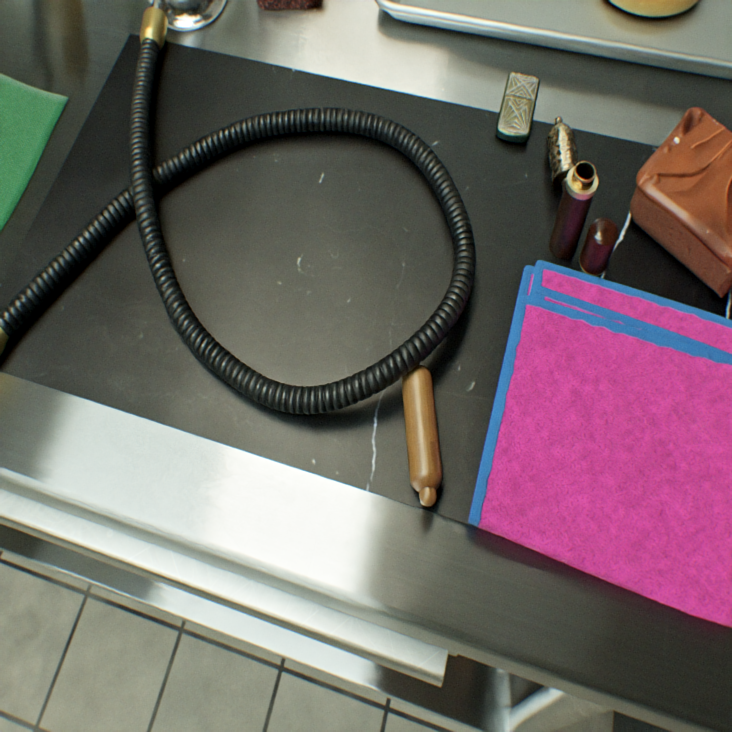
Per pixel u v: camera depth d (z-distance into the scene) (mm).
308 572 389
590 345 428
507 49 545
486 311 450
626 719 1085
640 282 452
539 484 394
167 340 454
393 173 500
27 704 1232
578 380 419
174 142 523
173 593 1062
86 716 1219
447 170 498
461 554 389
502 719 968
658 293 448
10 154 526
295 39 562
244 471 416
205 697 1221
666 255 459
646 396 412
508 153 501
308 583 388
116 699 1227
